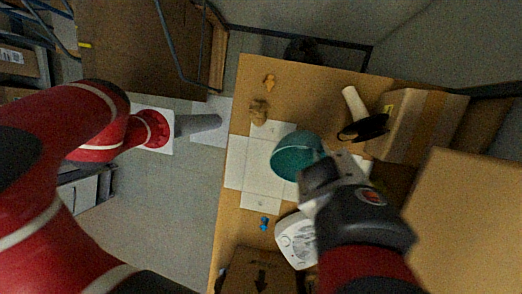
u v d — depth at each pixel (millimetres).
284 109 583
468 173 216
